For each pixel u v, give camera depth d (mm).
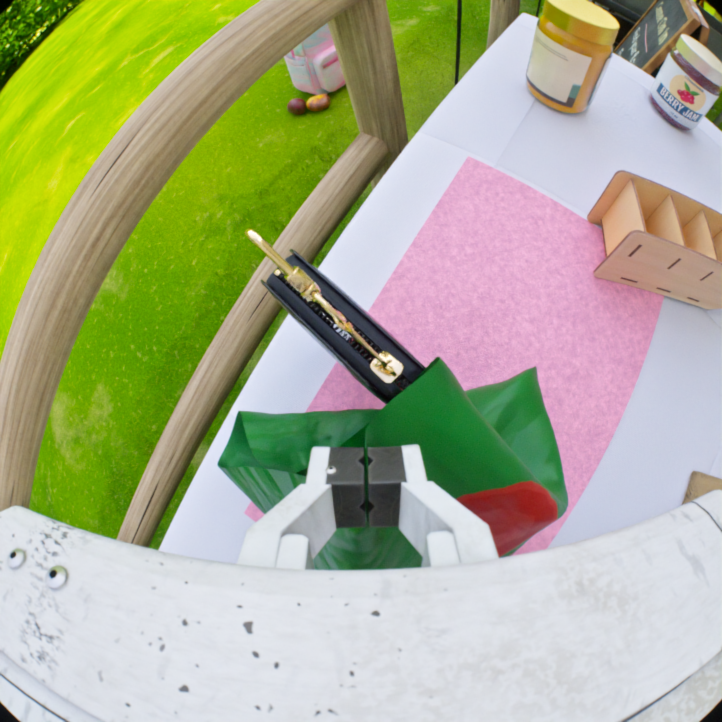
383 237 260
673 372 208
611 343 218
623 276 211
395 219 261
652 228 195
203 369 689
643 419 209
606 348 218
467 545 63
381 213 263
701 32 152
